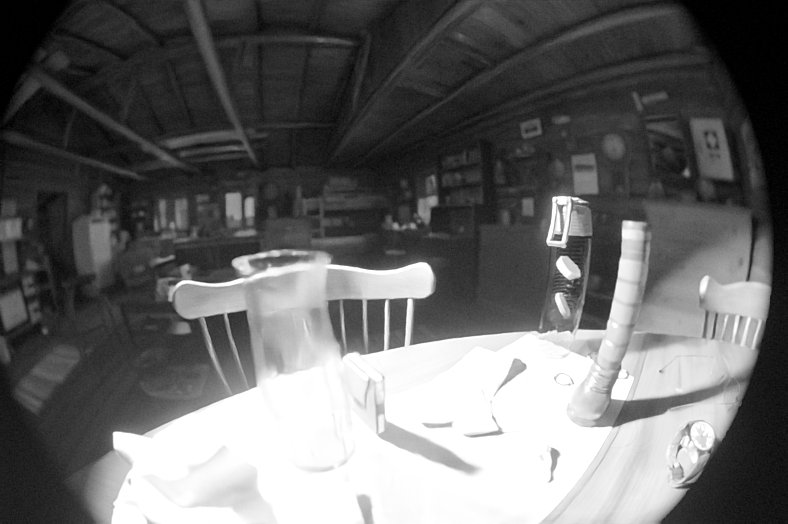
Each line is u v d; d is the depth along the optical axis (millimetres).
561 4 445
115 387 612
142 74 1283
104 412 379
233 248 2638
